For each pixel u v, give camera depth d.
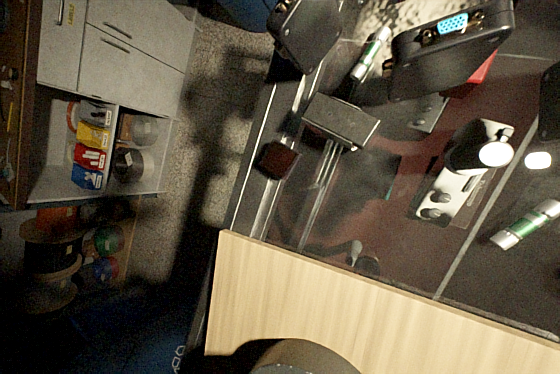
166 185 1.805
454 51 0.143
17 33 0.915
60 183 1.359
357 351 0.250
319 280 0.266
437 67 0.163
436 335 0.215
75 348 2.725
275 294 0.295
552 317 0.840
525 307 0.872
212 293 0.347
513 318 0.890
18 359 2.649
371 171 0.688
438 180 0.345
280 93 0.303
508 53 0.536
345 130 0.219
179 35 1.401
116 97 1.233
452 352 0.210
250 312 0.315
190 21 1.428
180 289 1.791
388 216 0.673
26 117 0.952
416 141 0.631
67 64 1.015
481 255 0.925
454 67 0.166
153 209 1.897
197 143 1.626
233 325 0.330
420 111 0.526
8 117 1.012
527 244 0.861
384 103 0.663
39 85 1.378
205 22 1.534
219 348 0.346
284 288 0.288
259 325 0.309
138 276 2.046
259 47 1.352
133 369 1.006
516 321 0.886
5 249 1.552
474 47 0.141
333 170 0.741
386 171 0.604
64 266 1.541
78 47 1.024
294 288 0.281
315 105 0.232
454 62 0.158
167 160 1.743
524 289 0.871
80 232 1.535
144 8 1.187
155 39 1.291
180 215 1.747
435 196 0.348
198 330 0.400
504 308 0.901
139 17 1.183
